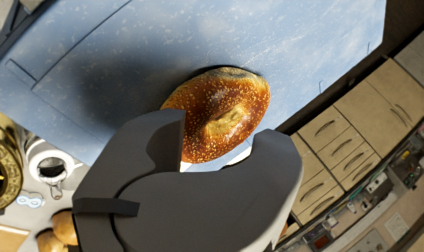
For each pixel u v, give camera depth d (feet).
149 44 0.577
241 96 0.723
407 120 7.556
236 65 0.756
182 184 0.318
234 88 0.691
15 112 0.505
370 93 8.448
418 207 7.756
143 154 0.360
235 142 0.847
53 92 0.528
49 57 0.475
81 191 0.278
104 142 0.708
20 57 0.436
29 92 0.497
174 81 0.688
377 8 0.901
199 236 0.252
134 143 0.380
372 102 8.276
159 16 0.541
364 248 7.821
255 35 0.709
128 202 0.274
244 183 0.335
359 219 8.434
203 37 0.636
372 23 0.947
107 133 0.692
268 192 0.324
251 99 0.758
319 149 8.145
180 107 0.660
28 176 1.325
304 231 7.294
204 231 0.259
